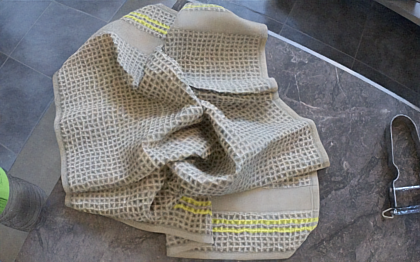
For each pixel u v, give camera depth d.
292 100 0.491
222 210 0.435
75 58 0.492
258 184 0.442
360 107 0.490
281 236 0.420
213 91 0.450
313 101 0.491
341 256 0.420
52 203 0.434
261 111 0.480
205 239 0.404
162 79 0.434
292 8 1.532
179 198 0.424
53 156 0.457
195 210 0.424
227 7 1.521
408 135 0.478
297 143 0.458
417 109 0.494
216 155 0.451
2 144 1.286
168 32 0.472
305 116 0.483
